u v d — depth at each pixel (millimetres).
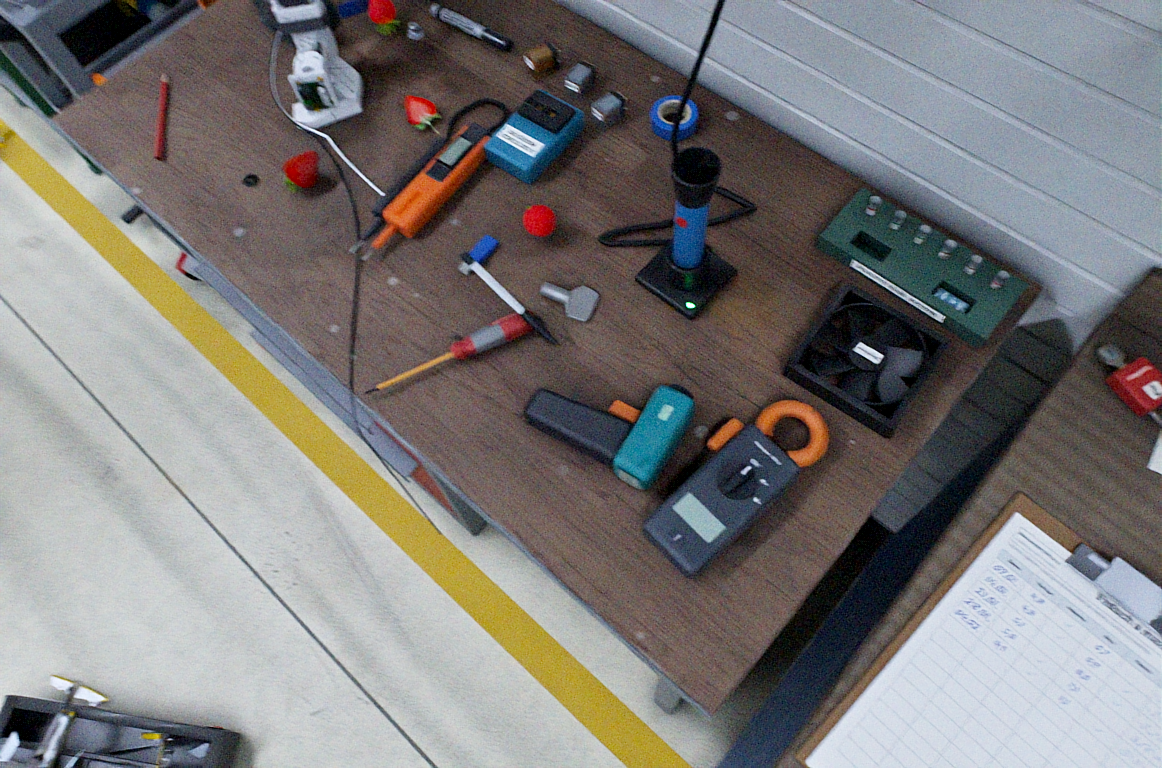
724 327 867
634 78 1028
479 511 807
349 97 1027
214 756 1474
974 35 729
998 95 753
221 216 980
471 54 1066
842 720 675
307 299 920
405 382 866
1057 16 666
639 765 1490
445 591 1652
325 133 1025
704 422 822
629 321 878
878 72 827
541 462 816
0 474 1836
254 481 1785
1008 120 765
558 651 1587
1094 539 727
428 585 1660
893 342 832
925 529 1058
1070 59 683
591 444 785
